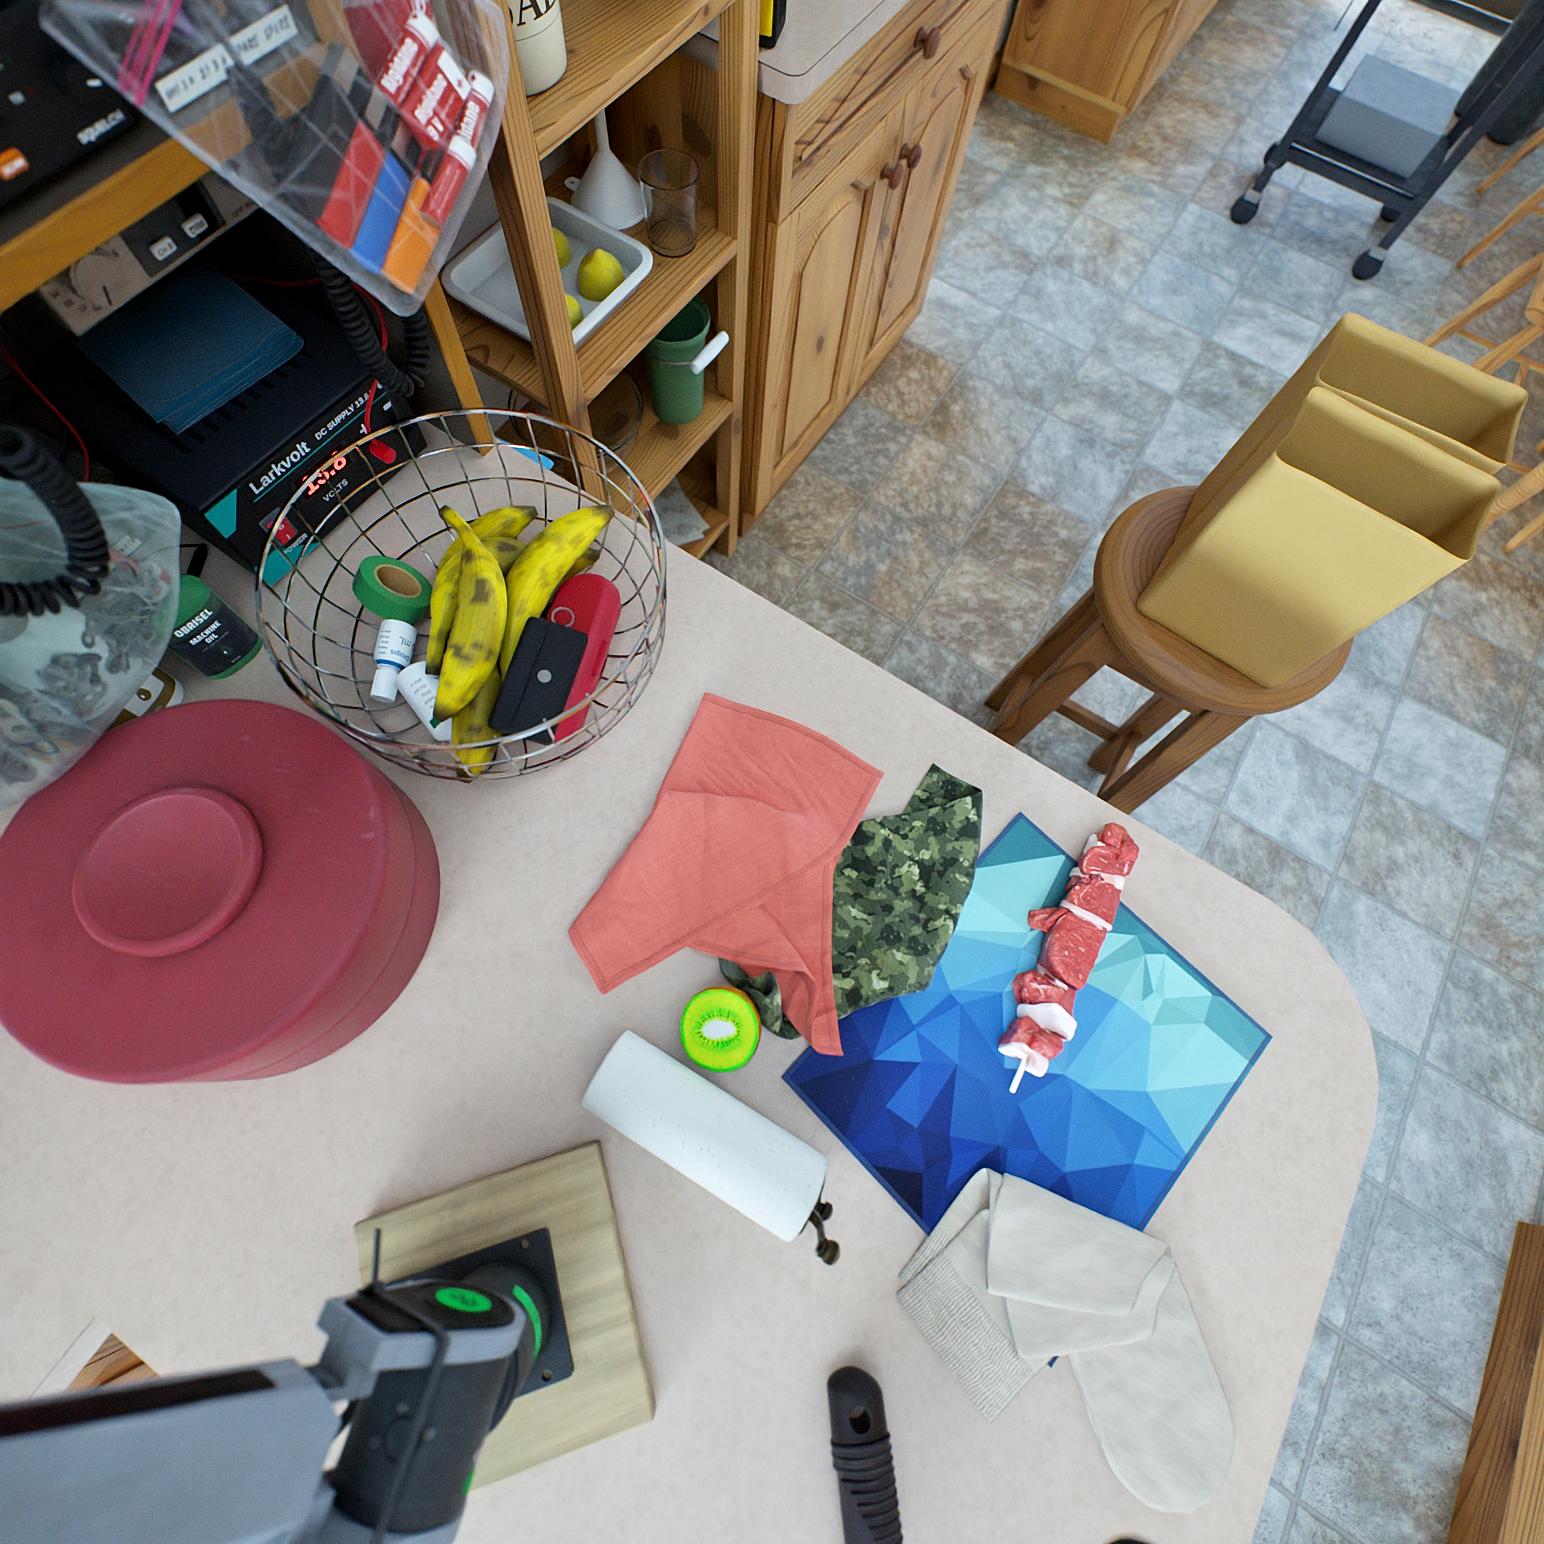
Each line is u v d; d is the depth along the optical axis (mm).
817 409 1634
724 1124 470
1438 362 752
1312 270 2194
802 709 630
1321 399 727
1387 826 1596
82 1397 245
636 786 599
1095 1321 478
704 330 1146
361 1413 325
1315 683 903
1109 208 2238
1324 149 2035
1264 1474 467
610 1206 483
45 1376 449
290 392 591
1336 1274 1298
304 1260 477
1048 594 1749
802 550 1752
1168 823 1569
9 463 330
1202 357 2045
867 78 1077
